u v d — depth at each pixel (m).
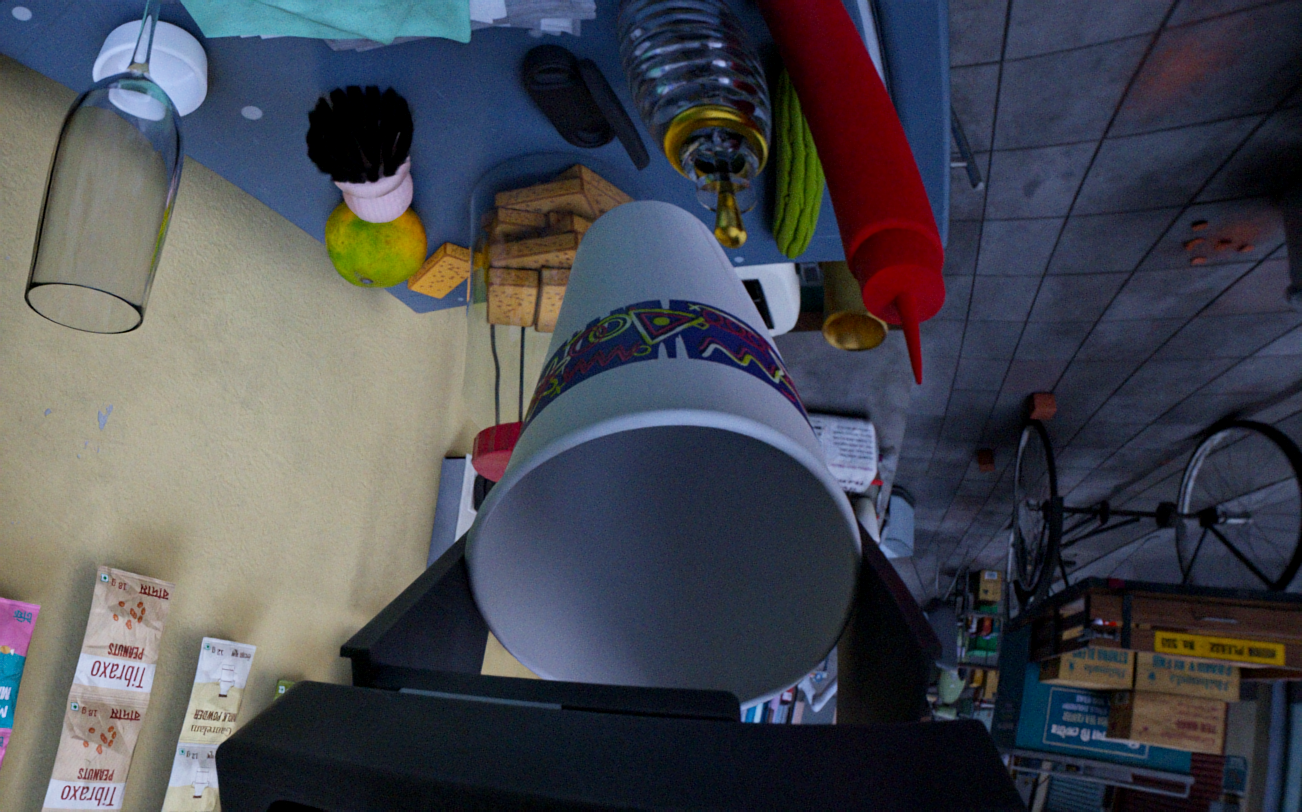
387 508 0.675
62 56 0.400
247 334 0.572
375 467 0.663
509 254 0.370
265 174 0.479
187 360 0.543
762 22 0.148
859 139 0.094
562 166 0.347
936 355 0.898
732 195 0.176
